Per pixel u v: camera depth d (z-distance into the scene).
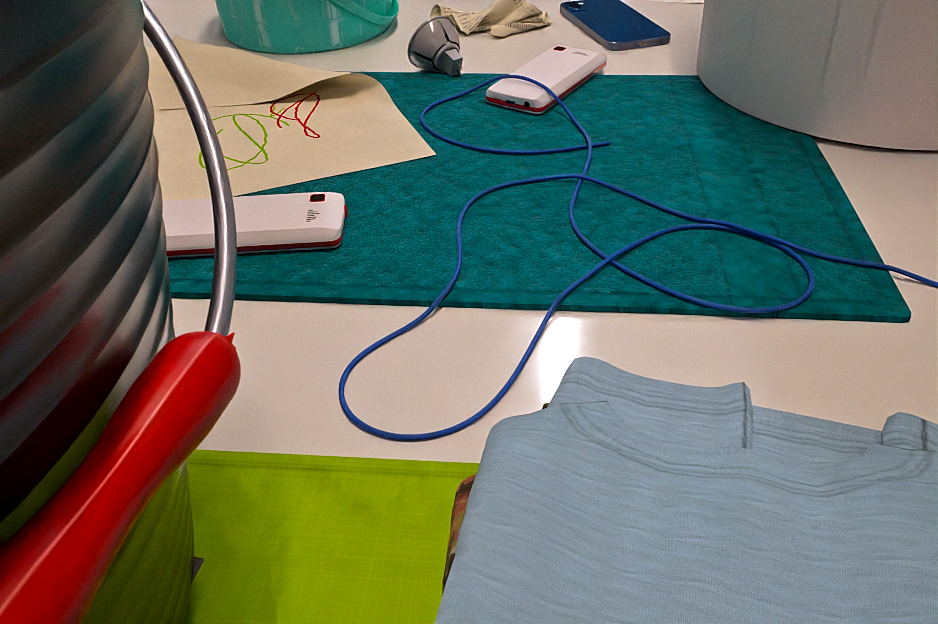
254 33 0.738
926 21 0.502
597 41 0.750
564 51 0.684
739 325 0.412
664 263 0.451
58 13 0.133
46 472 0.160
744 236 0.471
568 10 0.805
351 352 0.402
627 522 0.288
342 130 0.599
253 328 0.420
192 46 0.700
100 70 0.154
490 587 0.250
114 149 0.165
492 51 0.739
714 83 0.632
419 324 0.419
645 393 0.367
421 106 0.633
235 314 0.430
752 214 0.491
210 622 0.285
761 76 0.581
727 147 0.563
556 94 0.624
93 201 0.158
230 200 0.234
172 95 0.659
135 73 0.179
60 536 0.148
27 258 0.139
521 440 0.318
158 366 0.183
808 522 0.288
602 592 0.259
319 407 0.372
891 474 0.307
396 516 0.320
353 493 0.330
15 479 0.152
